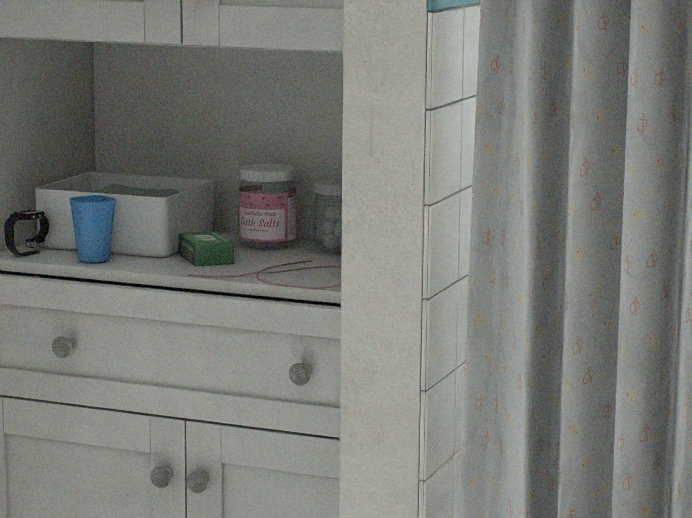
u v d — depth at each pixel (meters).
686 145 1.999
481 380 2.100
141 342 2.751
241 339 2.686
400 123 1.997
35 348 2.826
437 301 2.054
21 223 2.950
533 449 2.060
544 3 1.943
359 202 2.033
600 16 1.927
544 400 2.093
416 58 1.976
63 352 2.761
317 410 2.651
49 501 2.870
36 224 2.995
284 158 3.026
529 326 1.964
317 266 2.790
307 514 2.699
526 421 1.980
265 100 3.019
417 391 2.050
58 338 2.763
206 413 2.723
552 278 2.072
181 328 2.721
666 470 2.078
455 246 2.100
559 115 2.033
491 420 2.125
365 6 1.987
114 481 2.817
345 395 2.085
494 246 2.083
